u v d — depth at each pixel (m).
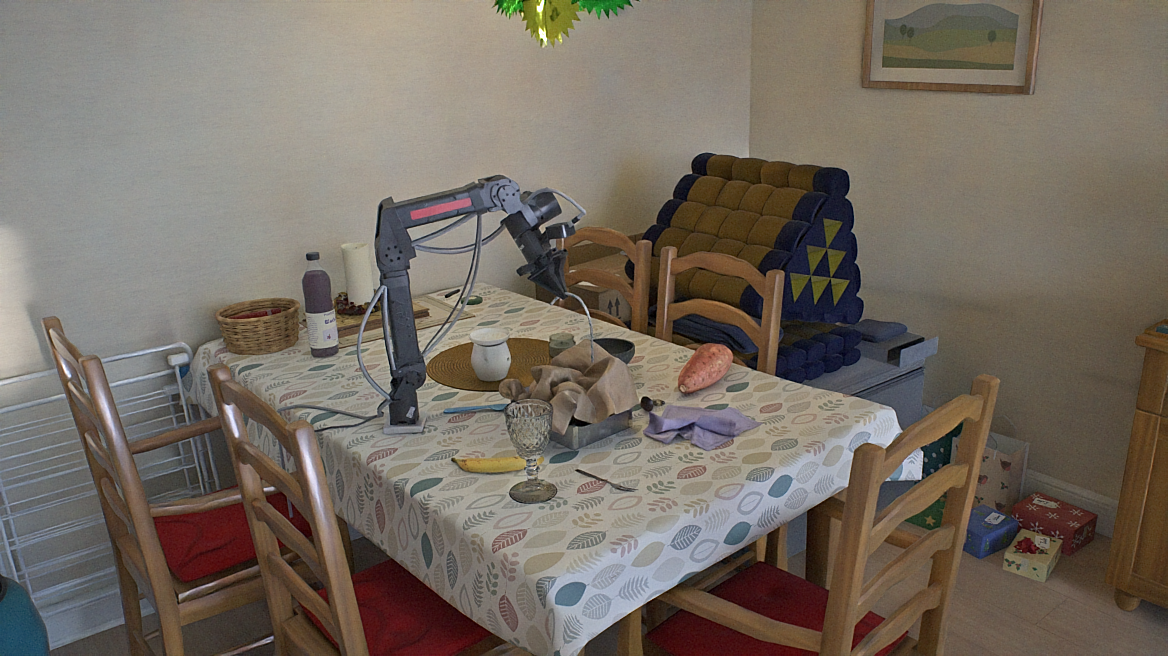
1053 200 2.768
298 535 1.551
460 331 2.520
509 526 1.511
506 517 1.541
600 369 1.866
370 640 1.711
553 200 1.845
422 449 1.807
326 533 1.445
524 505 1.581
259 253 2.585
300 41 2.516
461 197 1.789
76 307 2.324
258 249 2.581
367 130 2.697
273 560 1.727
